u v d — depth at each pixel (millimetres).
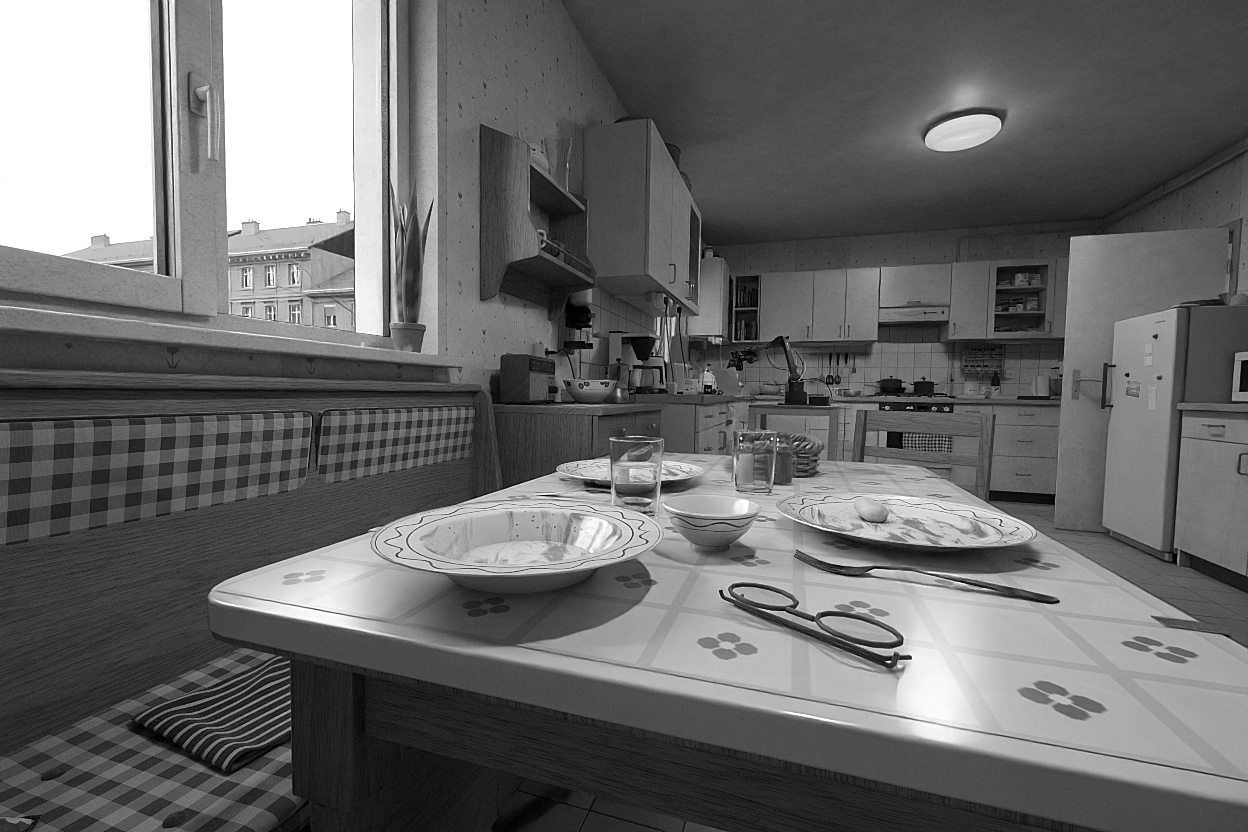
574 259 1977
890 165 3757
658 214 2562
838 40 2445
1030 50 2493
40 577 714
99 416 756
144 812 555
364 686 436
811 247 5554
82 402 751
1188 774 223
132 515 811
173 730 665
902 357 5325
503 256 1688
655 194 2497
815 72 2690
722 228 5249
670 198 2786
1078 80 2721
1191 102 2904
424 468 1453
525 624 355
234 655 875
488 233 1701
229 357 969
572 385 1866
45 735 724
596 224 2492
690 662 308
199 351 920
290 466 1057
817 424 5053
